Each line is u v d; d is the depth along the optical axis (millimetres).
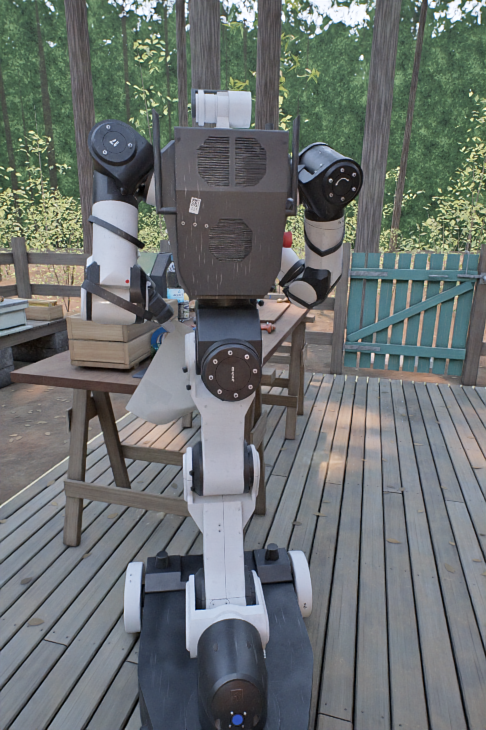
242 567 1229
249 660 1002
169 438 2882
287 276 1173
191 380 1100
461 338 3901
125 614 1404
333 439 2996
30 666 1381
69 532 1885
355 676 1406
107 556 1839
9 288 4795
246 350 875
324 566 1793
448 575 1757
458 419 3227
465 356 3948
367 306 4032
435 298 3840
